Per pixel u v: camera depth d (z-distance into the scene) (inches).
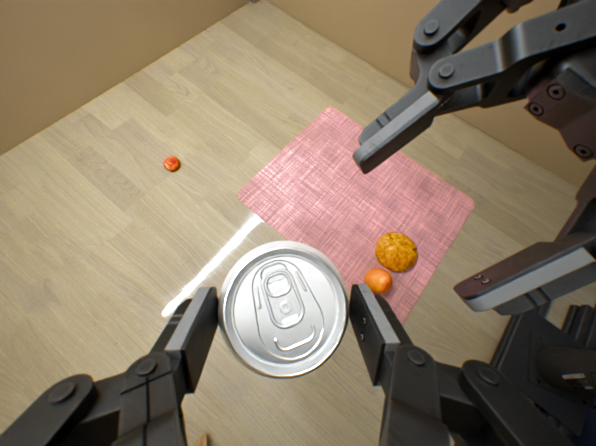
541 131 21.19
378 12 22.57
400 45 23.35
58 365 15.39
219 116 22.89
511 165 23.01
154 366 2.72
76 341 15.89
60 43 18.72
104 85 22.65
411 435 2.02
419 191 21.34
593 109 3.11
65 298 16.73
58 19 17.88
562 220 21.28
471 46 20.06
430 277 18.74
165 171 20.54
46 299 16.64
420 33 3.73
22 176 19.59
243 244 18.79
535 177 22.70
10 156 20.12
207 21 26.45
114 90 23.15
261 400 15.39
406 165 22.21
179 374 3.04
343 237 19.43
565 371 14.01
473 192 21.72
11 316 16.17
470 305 3.53
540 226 20.95
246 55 25.87
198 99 23.43
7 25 16.31
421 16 20.75
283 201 20.19
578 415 14.98
